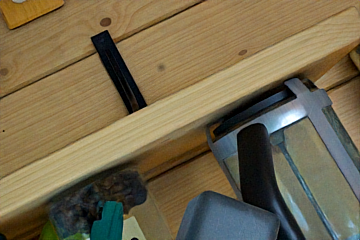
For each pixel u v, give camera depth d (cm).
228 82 29.4
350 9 30.0
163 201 48.5
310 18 51.6
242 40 51.4
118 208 26.9
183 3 52.5
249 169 26.9
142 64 51.3
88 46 51.9
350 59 50.6
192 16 52.1
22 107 50.8
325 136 30.2
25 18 51.8
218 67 51.0
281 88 35.0
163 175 49.1
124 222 29.9
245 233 11.8
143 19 52.3
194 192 48.6
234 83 29.3
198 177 48.9
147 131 29.0
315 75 37.7
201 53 51.3
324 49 29.6
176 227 48.0
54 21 52.6
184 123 29.1
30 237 48.6
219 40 51.5
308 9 51.8
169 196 48.6
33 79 51.6
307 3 52.0
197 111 29.1
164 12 52.4
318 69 34.7
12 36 52.4
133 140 28.9
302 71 31.4
